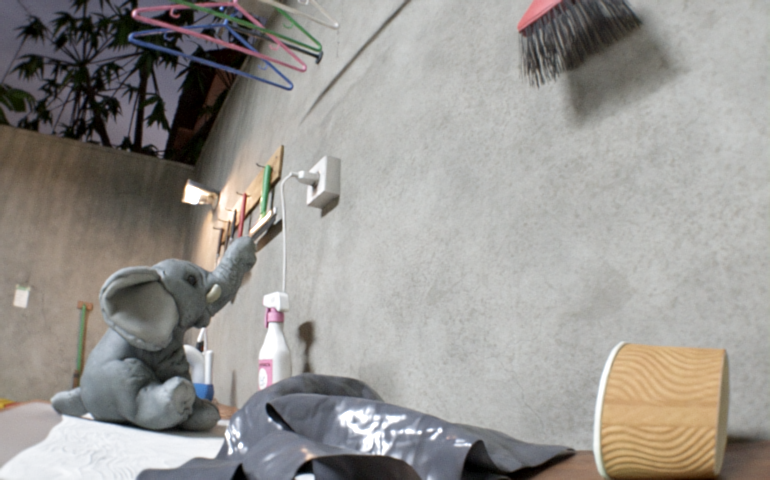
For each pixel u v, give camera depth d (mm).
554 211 413
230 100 2508
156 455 270
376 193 723
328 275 825
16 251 2372
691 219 286
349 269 758
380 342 637
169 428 440
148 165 3192
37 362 2277
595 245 365
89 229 2772
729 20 255
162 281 465
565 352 372
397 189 670
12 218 2399
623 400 190
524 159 458
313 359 822
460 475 209
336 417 270
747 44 242
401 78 721
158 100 3521
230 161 1997
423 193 610
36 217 2524
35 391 2206
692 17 287
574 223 390
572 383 358
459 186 546
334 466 218
